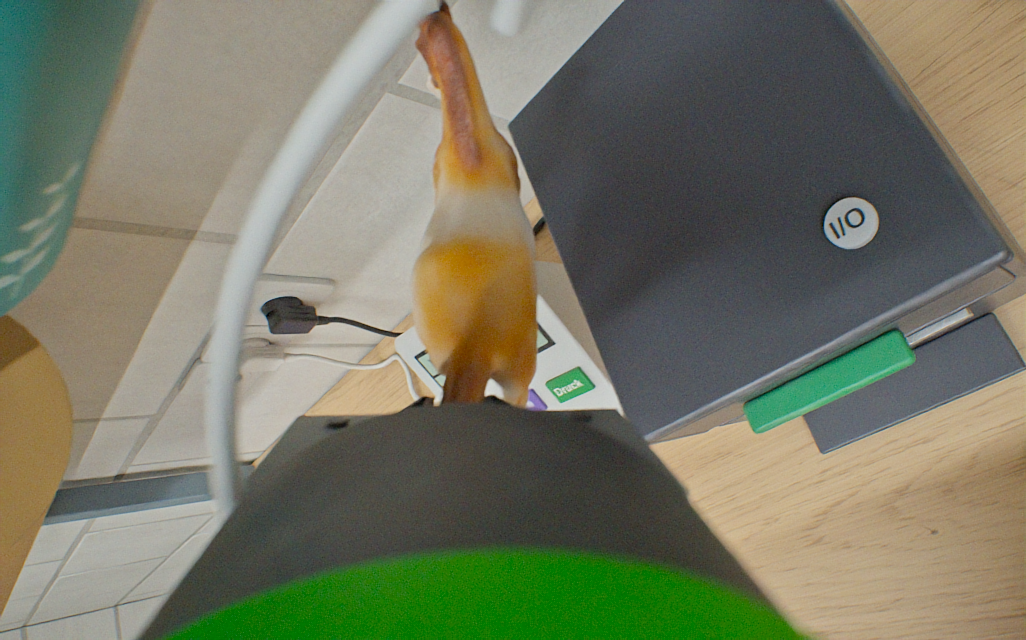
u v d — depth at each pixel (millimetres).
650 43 316
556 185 359
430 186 536
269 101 395
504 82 454
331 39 370
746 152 278
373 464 78
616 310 327
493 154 276
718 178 288
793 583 412
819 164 256
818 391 276
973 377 334
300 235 534
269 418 898
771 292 269
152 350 618
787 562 415
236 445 101
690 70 299
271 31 351
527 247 252
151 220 453
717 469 454
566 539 58
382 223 560
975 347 334
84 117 123
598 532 61
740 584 63
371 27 72
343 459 83
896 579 368
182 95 367
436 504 64
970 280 223
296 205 499
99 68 115
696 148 296
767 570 425
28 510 271
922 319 264
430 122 465
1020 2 330
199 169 426
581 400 508
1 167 110
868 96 242
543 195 366
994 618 331
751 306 275
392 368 752
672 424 302
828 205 253
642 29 320
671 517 74
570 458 81
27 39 92
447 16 294
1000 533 331
